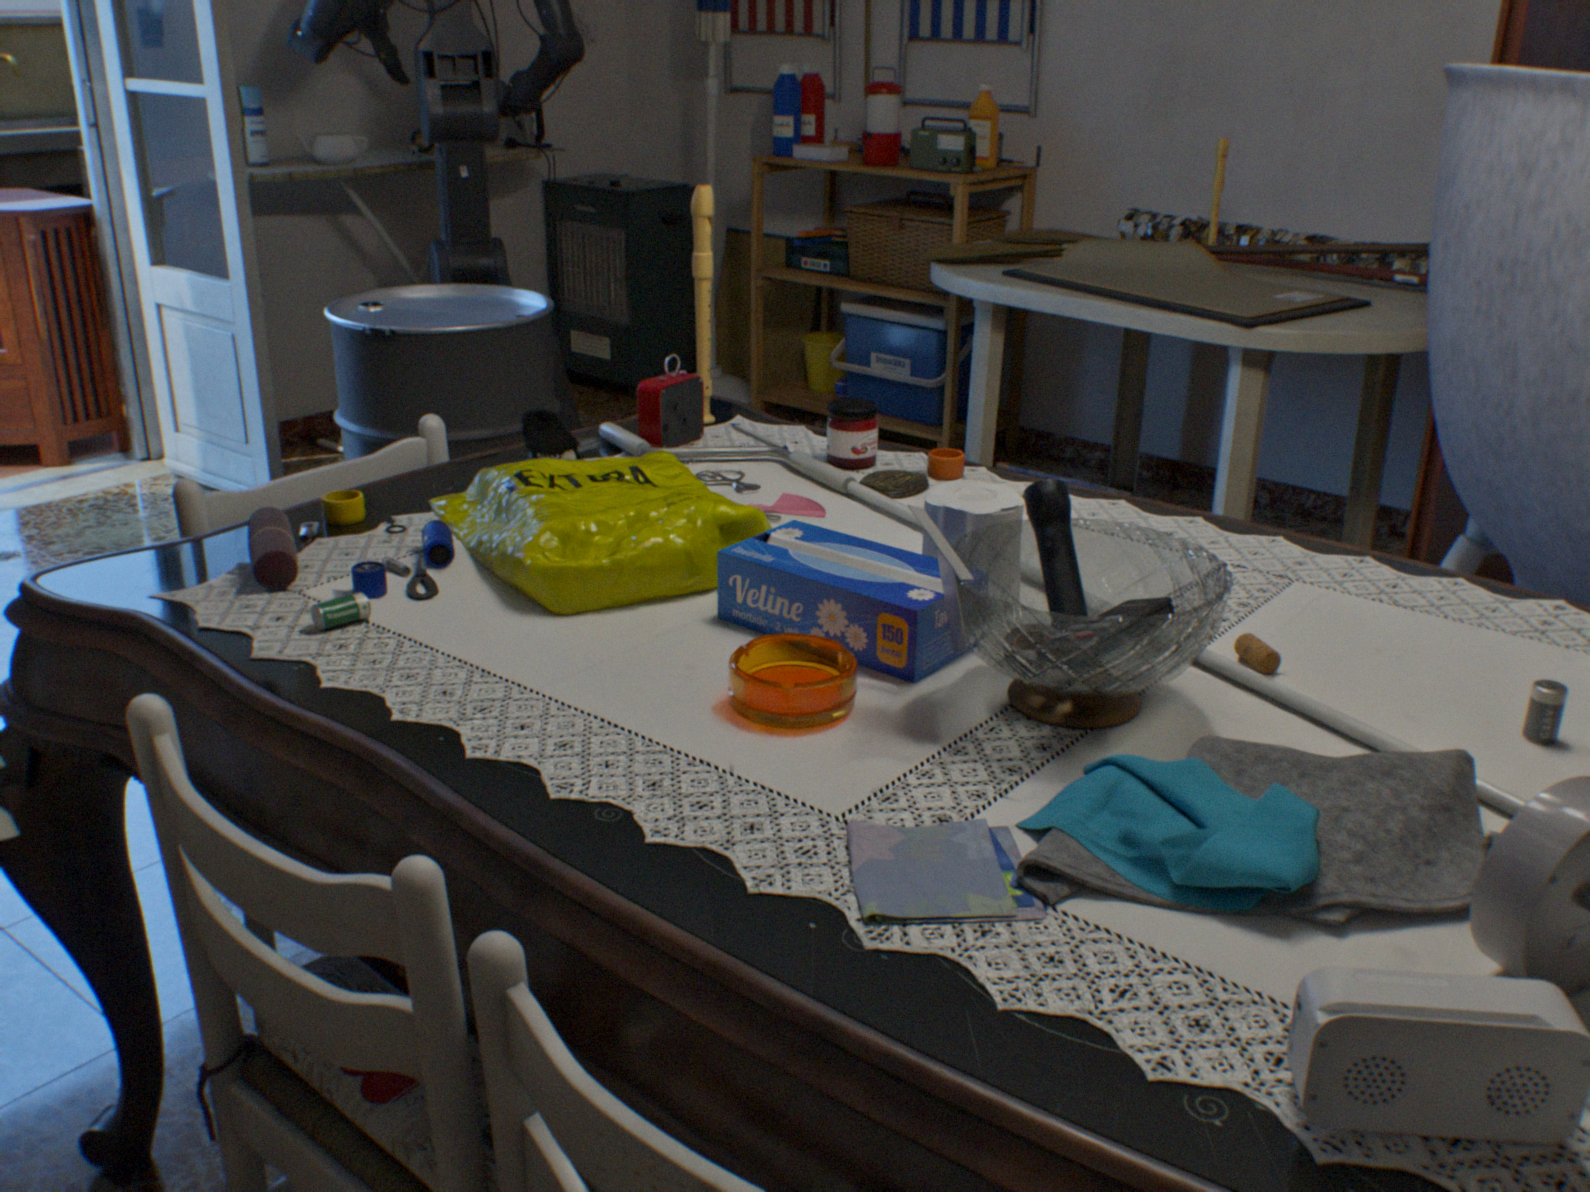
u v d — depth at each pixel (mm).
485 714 1255
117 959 1705
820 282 4600
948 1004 908
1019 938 970
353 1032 1092
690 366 5421
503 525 1584
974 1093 834
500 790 1141
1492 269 1976
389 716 1253
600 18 5270
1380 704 1298
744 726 1243
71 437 4487
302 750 1239
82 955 1684
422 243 4935
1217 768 1105
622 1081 1000
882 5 4655
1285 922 992
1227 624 1458
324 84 4520
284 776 1268
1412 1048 785
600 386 5470
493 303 3270
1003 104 4482
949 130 4260
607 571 1447
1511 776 1182
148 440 4535
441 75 4008
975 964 945
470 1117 1077
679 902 1005
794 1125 908
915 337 4506
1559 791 898
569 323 5340
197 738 1358
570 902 1028
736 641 1404
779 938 969
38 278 4274
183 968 2225
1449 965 950
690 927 979
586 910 1018
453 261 4178
